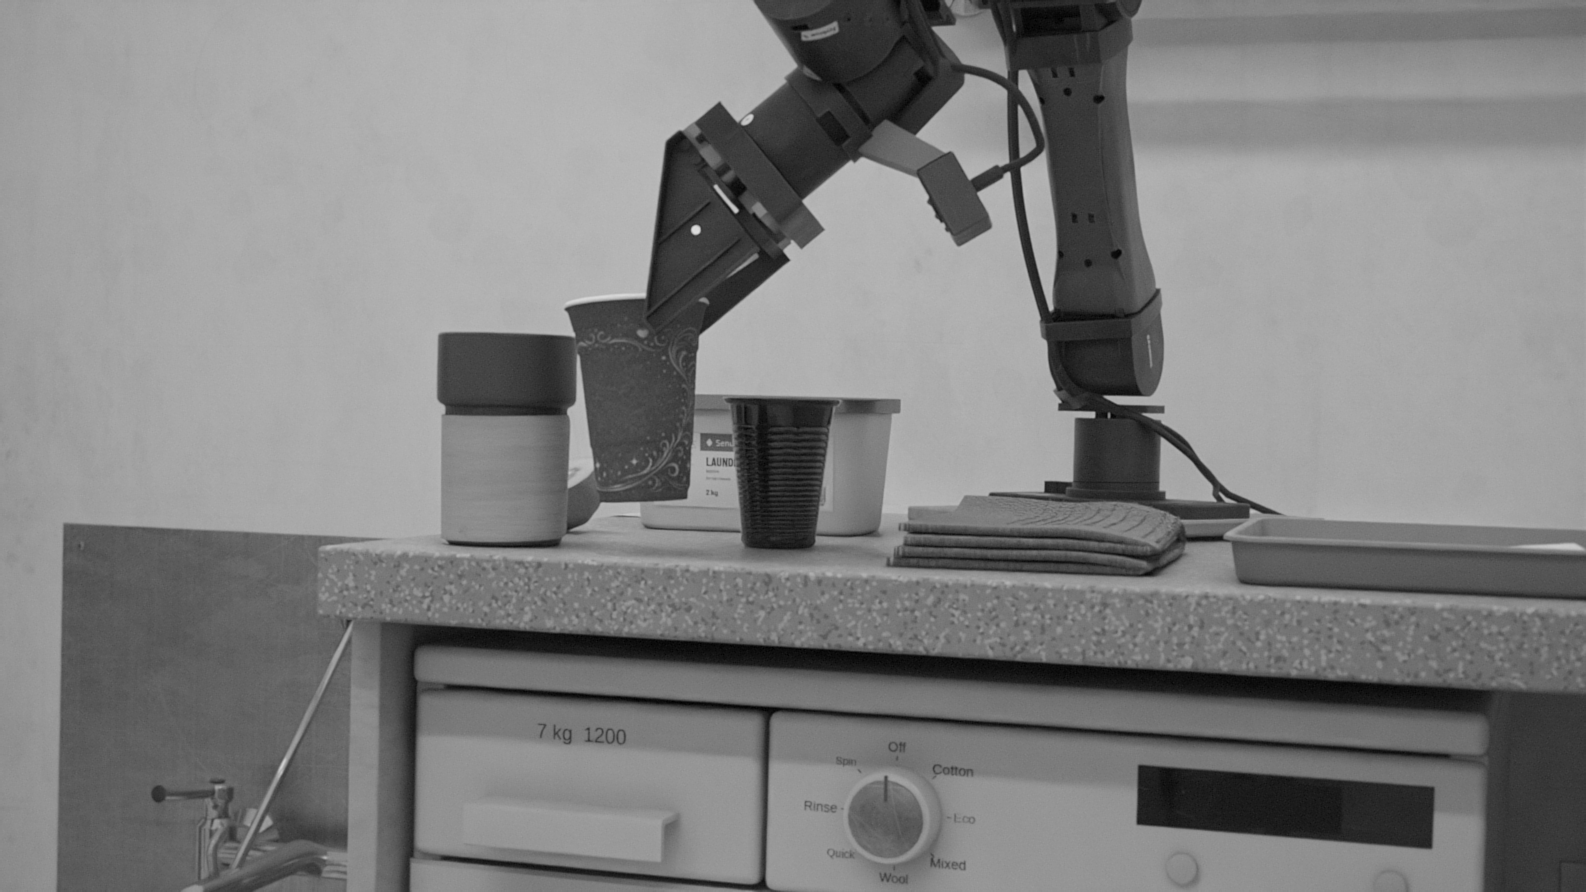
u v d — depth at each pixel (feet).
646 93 6.161
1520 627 3.514
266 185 6.525
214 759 6.601
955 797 4.020
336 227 6.458
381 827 4.296
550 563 4.016
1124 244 5.062
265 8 6.517
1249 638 3.642
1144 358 5.170
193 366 6.610
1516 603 3.570
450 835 4.326
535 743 4.269
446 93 6.345
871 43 3.914
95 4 6.691
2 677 6.831
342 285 6.455
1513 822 5.500
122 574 6.686
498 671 4.297
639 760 4.204
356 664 4.286
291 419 6.513
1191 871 3.880
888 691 4.061
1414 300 5.551
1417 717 3.782
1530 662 3.510
